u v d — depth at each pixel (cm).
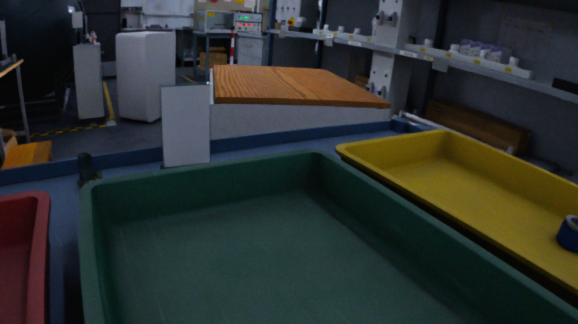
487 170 41.8
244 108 106.9
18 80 211.9
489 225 31.0
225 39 755.8
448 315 20.0
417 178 40.1
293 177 33.1
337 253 25.6
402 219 25.1
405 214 24.9
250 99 106.2
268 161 31.0
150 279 20.8
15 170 29.4
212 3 535.8
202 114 34.4
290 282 22.3
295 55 297.0
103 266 17.9
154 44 296.6
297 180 33.5
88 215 19.6
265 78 140.8
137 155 37.0
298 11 284.3
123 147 257.7
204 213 28.7
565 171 140.6
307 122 114.0
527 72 118.3
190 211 28.2
